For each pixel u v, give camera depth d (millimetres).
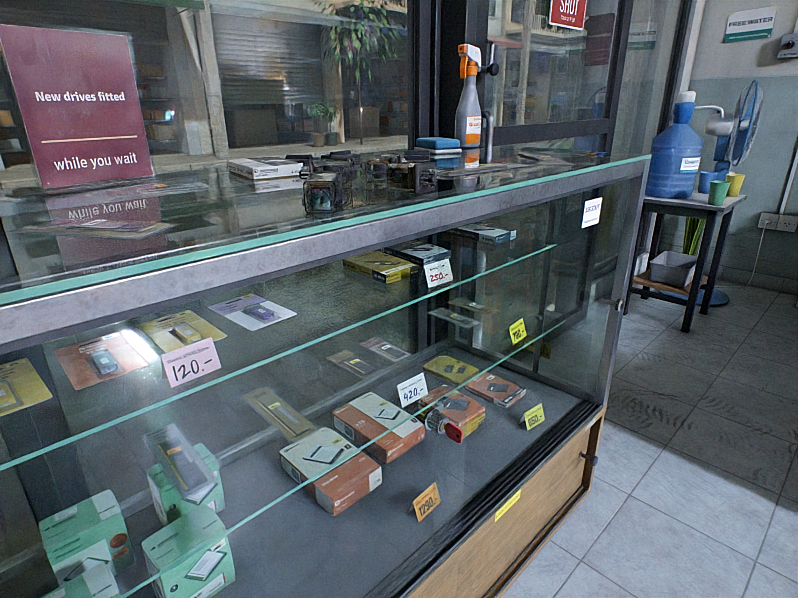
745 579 1120
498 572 1038
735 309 2554
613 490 1381
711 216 2103
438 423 647
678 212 2196
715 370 1984
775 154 2631
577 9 1660
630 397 1812
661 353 2123
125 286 337
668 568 1149
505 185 635
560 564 1163
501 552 1021
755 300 2664
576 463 1222
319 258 451
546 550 1200
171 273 357
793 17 2436
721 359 2067
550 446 1037
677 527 1259
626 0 1897
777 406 1746
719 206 2057
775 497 1349
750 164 2722
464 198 580
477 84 1401
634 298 2716
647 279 2430
